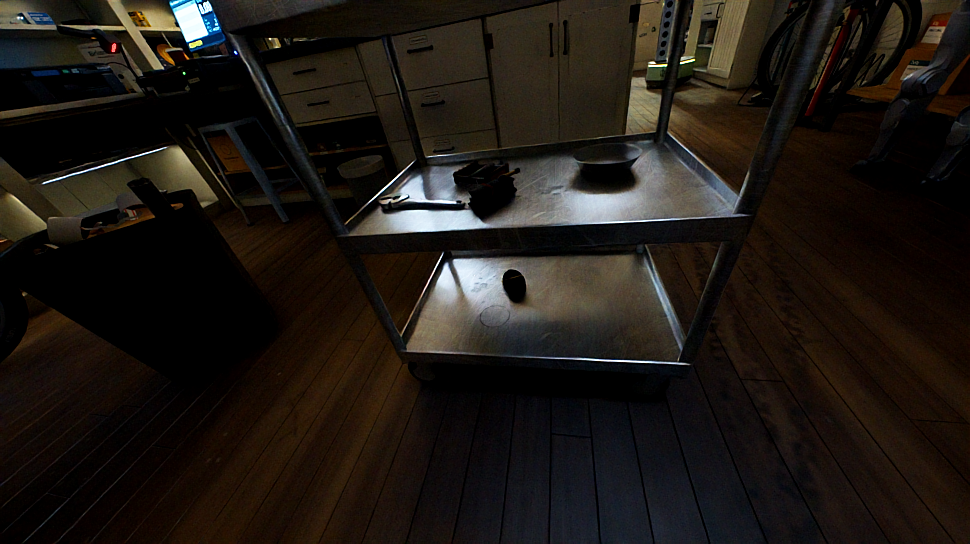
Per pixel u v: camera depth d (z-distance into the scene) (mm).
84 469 789
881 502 516
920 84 1159
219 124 1664
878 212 1143
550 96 1554
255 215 2196
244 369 988
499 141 1752
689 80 3829
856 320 796
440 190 694
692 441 631
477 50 1484
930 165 1353
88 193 2026
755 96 2557
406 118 787
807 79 301
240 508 659
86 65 1753
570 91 1523
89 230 828
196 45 1905
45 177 1527
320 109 1798
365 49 1560
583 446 654
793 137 1845
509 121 1656
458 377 841
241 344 1030
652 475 595
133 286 799
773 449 599
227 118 2304
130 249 767
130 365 1089
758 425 636
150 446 814
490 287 894
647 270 849
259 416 838
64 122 1932
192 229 835
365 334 1034
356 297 1211
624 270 864
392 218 608
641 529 534
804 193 1326
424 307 867
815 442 597
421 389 828
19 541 673
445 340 755
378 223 599
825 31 278
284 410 841
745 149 1810
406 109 773
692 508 546
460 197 642
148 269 804
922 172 1317
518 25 1396
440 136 1771
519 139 1705
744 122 2207
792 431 618
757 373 724
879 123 1818
